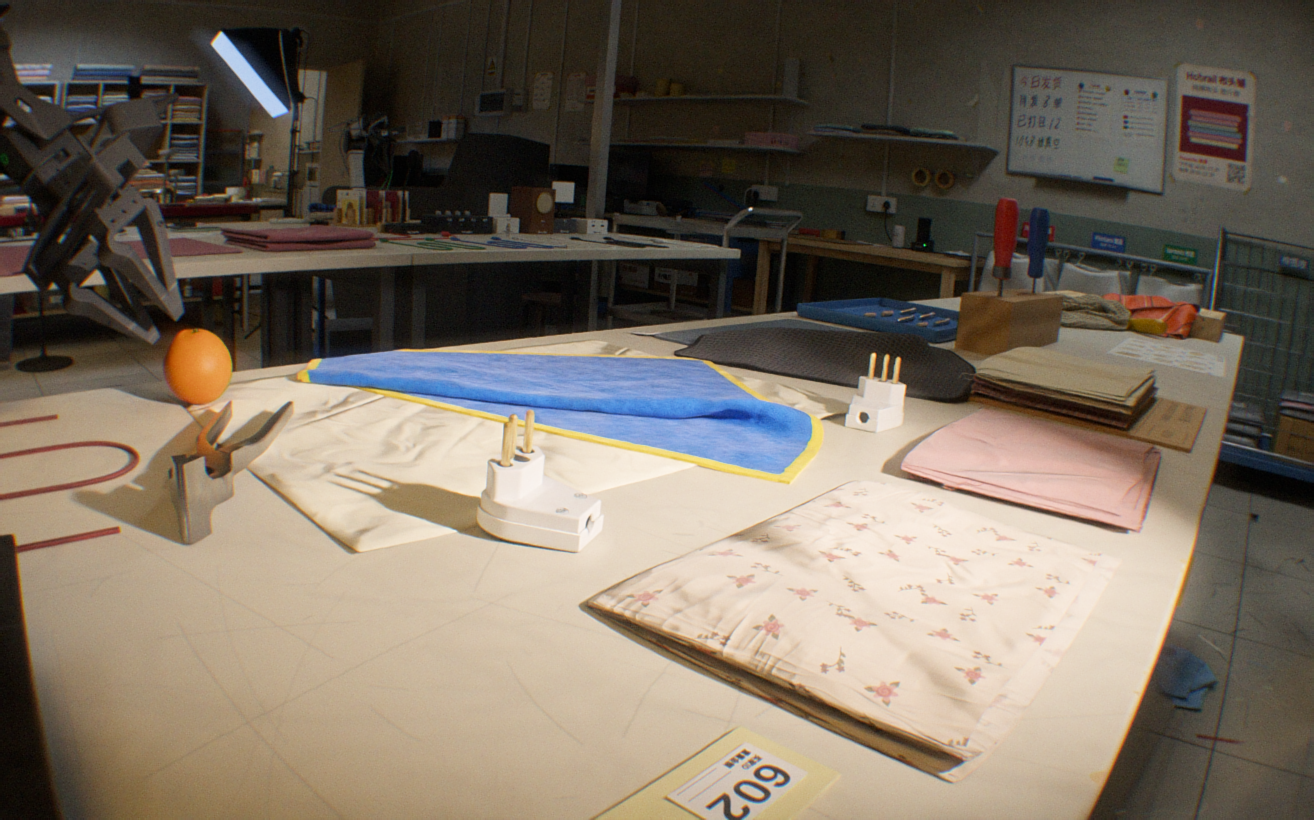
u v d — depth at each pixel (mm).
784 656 263
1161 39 3329
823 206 4763
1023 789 203
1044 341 1106
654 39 5439
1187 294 3082
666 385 668
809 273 4799
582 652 274
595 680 257
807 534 371
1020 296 1048
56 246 479
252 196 10315
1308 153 2919
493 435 508
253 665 235
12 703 136
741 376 739
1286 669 1518
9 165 407
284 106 4540
